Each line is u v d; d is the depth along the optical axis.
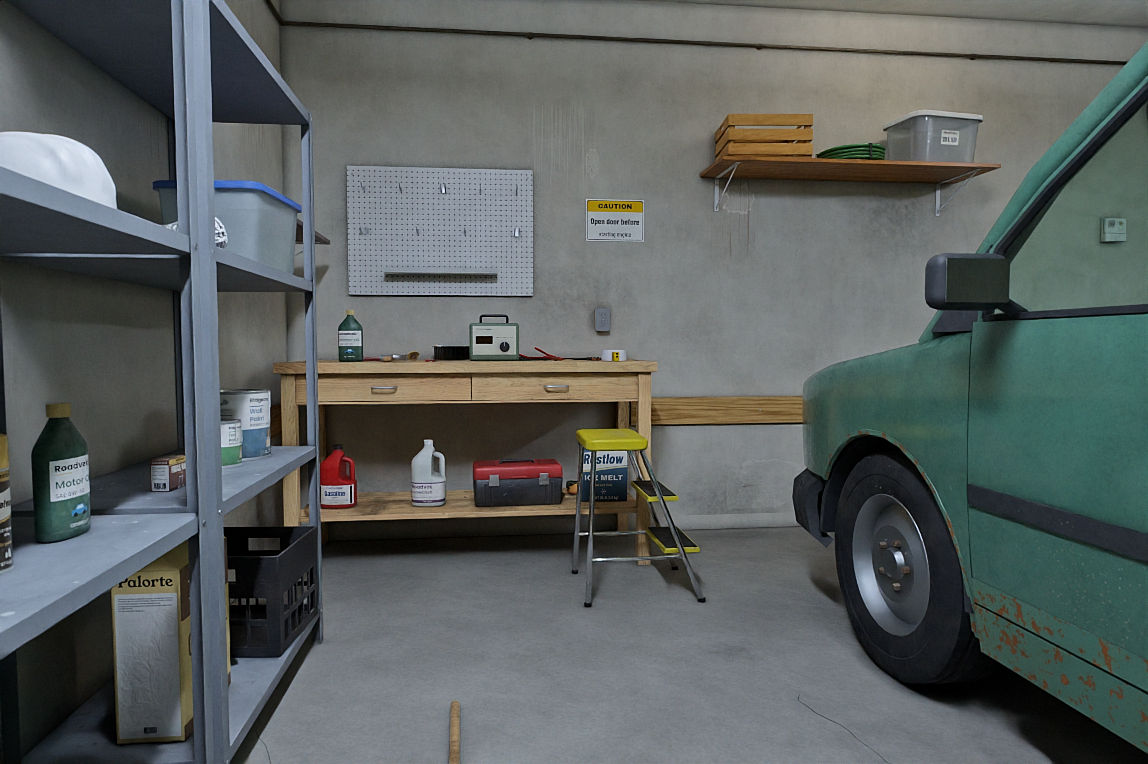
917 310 3.876
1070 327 1.384
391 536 3.622
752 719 1.865
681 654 2.259
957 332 1.752
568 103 3.606
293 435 2.979
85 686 1.732
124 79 1.884
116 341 1.889
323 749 1.729
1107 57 3.922
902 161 3.445
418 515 3.083
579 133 3.620
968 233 3.886
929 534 1.886
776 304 3.785
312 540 2.230
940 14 3.776
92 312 1.775
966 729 1.815
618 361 3.112
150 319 2.082
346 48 3.472
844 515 2.334
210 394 1.435
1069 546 1.393
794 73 3.729
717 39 3.674
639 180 3.667
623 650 2.289
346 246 3.521
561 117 3.606
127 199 1.953
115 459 1.880
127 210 1.953
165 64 1.785
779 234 3.766
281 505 3.393
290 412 2.973
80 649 1.712
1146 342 1.223
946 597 1.817
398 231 3.524
